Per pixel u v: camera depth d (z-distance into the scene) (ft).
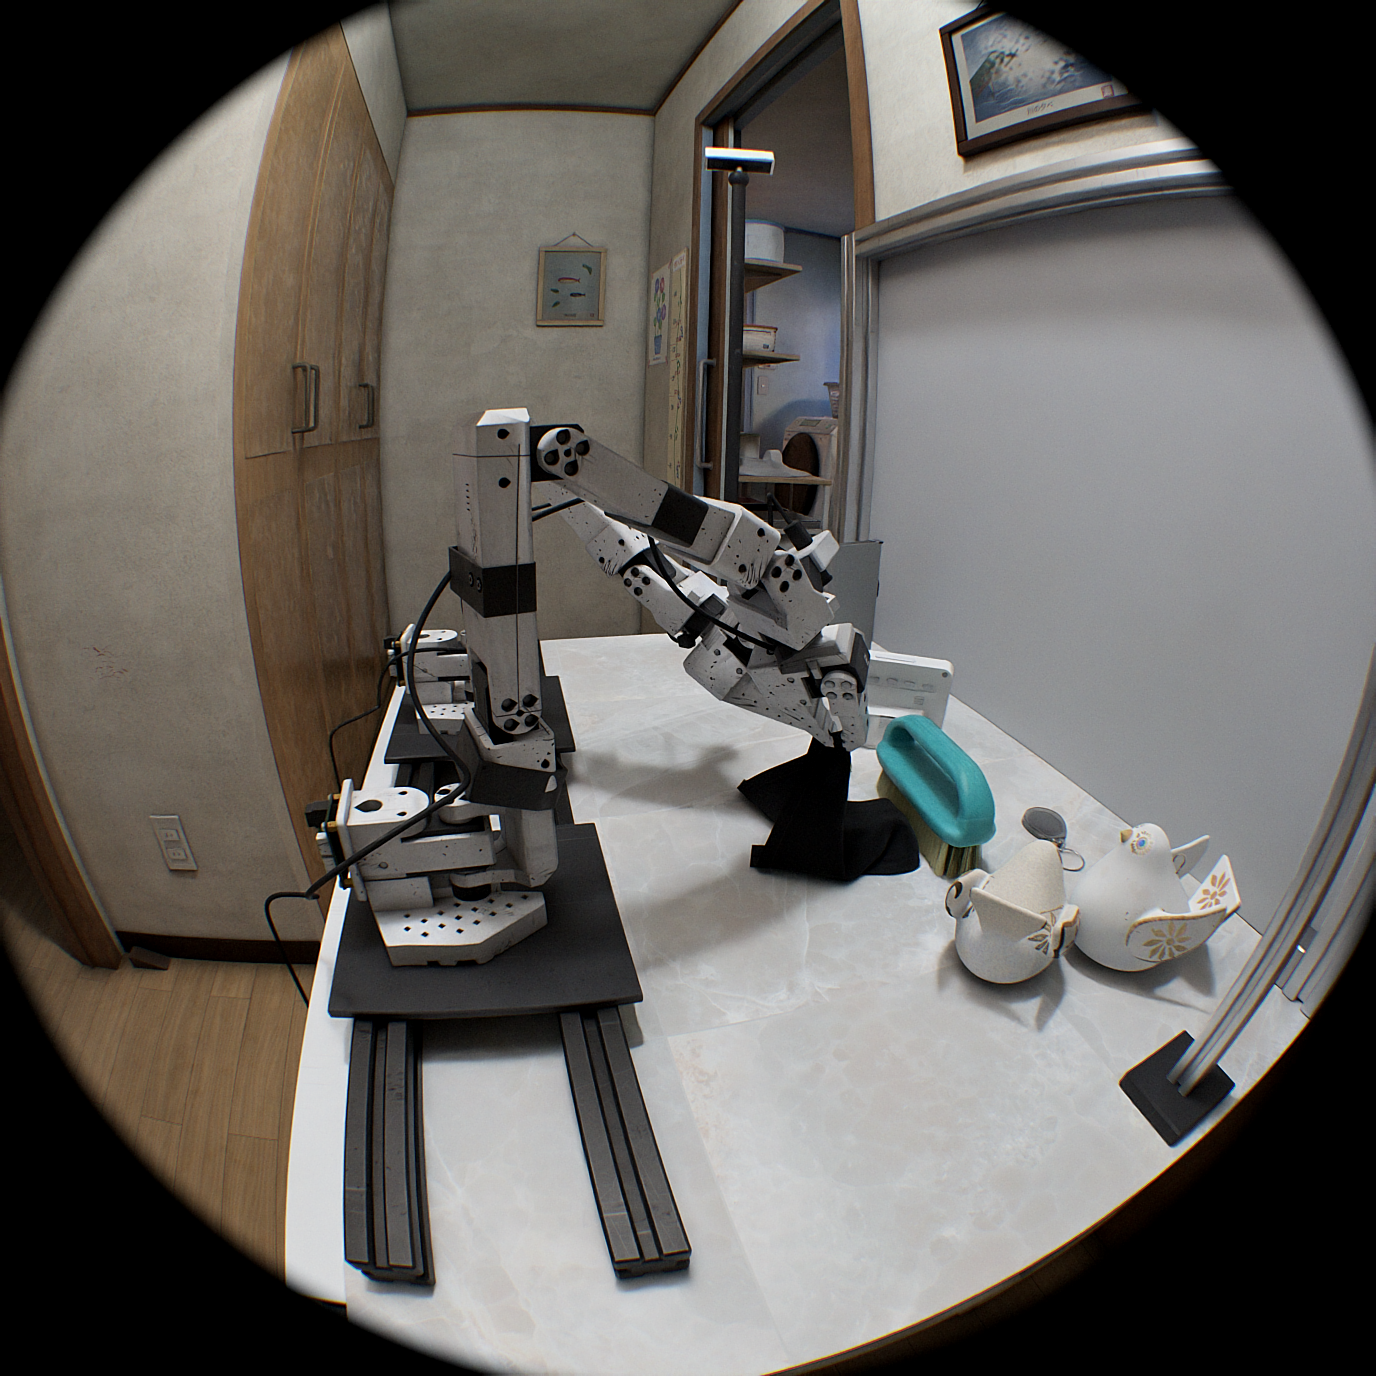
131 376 2.310
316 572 4.853
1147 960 0.965
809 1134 0.820
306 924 3.721
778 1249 0.619
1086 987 1.041
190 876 3.359
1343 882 0.799
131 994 2.977
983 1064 0.912
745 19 3.951
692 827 1.647
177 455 2.584
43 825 2.650
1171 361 1.236
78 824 2.966
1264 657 1.100
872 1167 0.746
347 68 3.030
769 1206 0.694
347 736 5.665
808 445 12.648
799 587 1.171
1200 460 1.226
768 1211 0.685
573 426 0.919
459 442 0.914
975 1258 0.546
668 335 7.442
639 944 1.247
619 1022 0.941
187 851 3.281
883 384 2.712
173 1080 2.476
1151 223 1.116
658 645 2.925
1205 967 1.000
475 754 0.994
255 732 3.245
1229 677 1.218
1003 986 1.087
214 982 3.384
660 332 7.749
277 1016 3.279
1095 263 1.387
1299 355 0.814
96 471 2.409
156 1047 2.655
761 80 4.442
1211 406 1.145
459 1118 0.815
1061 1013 0.991
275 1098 2.664
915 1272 0.547
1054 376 1.707
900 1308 0.490
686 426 6.965
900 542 2.757
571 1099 0.882
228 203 2.135
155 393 2.409
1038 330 1.721
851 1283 0.547
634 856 1.526
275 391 3.496
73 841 2.980
